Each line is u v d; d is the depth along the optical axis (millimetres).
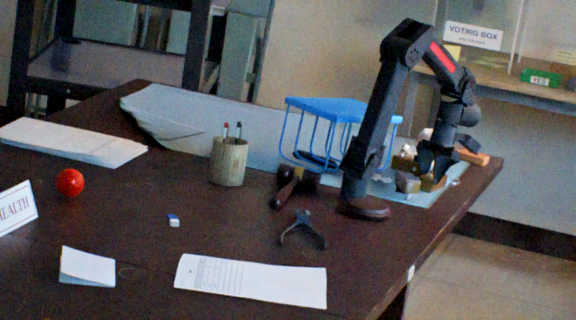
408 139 4503
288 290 3187
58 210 3464
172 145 4092
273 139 4297
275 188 3860
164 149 4051
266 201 3748
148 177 3797
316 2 6271
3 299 2928
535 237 6196
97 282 3078
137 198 3627
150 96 4559
